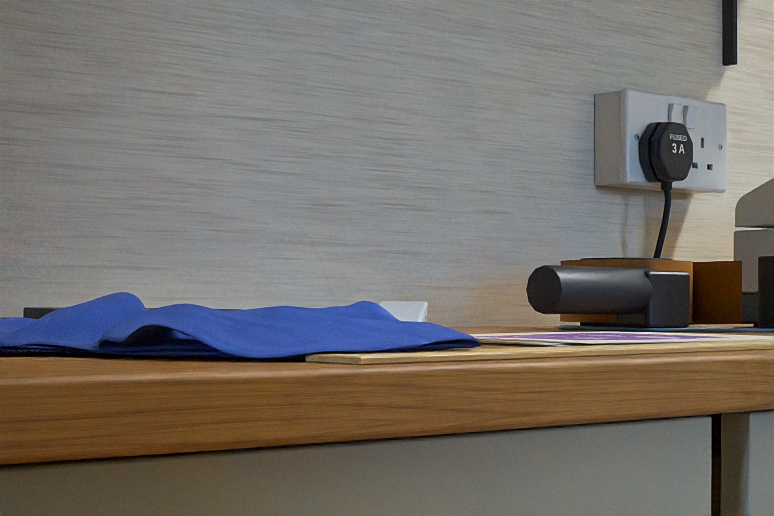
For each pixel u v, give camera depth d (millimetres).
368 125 1119
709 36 1393
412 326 561
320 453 489
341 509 495
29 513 421
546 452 559
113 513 439
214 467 462
